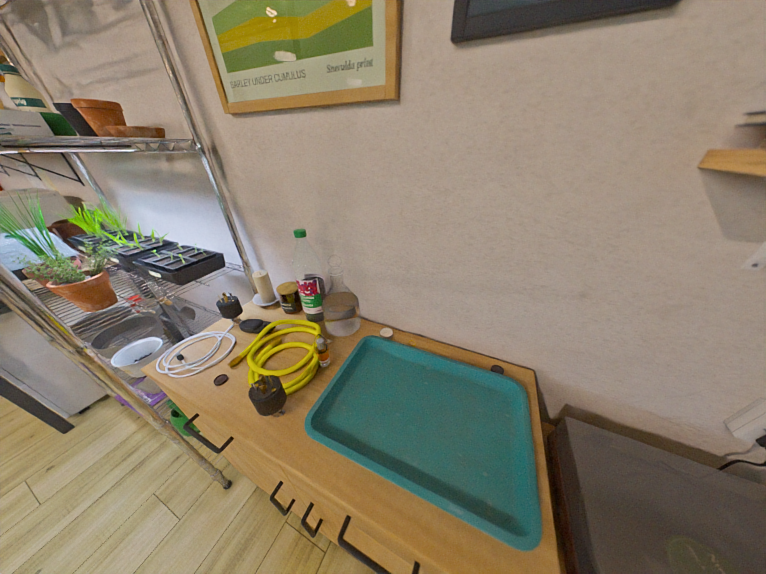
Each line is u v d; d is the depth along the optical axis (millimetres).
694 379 433
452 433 427
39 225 605
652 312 408
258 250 803
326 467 387
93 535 842
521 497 341
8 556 801
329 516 498
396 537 317
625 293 410
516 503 342
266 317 730
